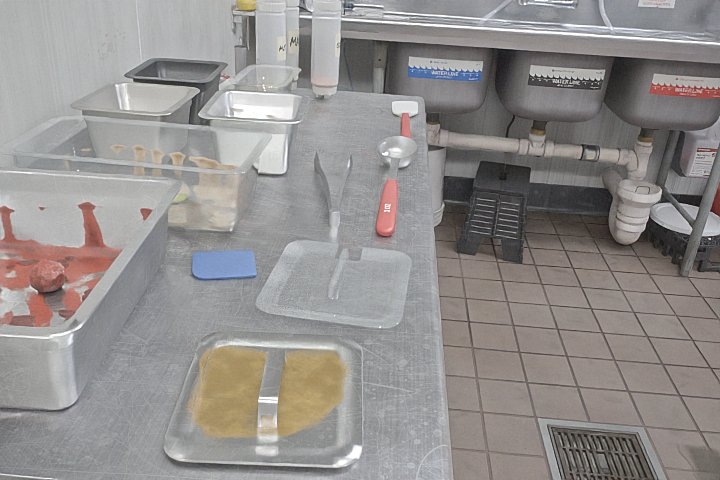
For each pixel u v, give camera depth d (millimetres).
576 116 2484
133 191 776
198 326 685
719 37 2672
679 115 2446
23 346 511
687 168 2930
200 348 640
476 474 1713
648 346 2271
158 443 537
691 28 2807
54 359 523
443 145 2786
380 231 892
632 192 2728
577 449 1816
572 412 1950
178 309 711
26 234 796
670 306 2522
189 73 1342
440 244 2877
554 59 2380
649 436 1878
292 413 570
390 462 532
